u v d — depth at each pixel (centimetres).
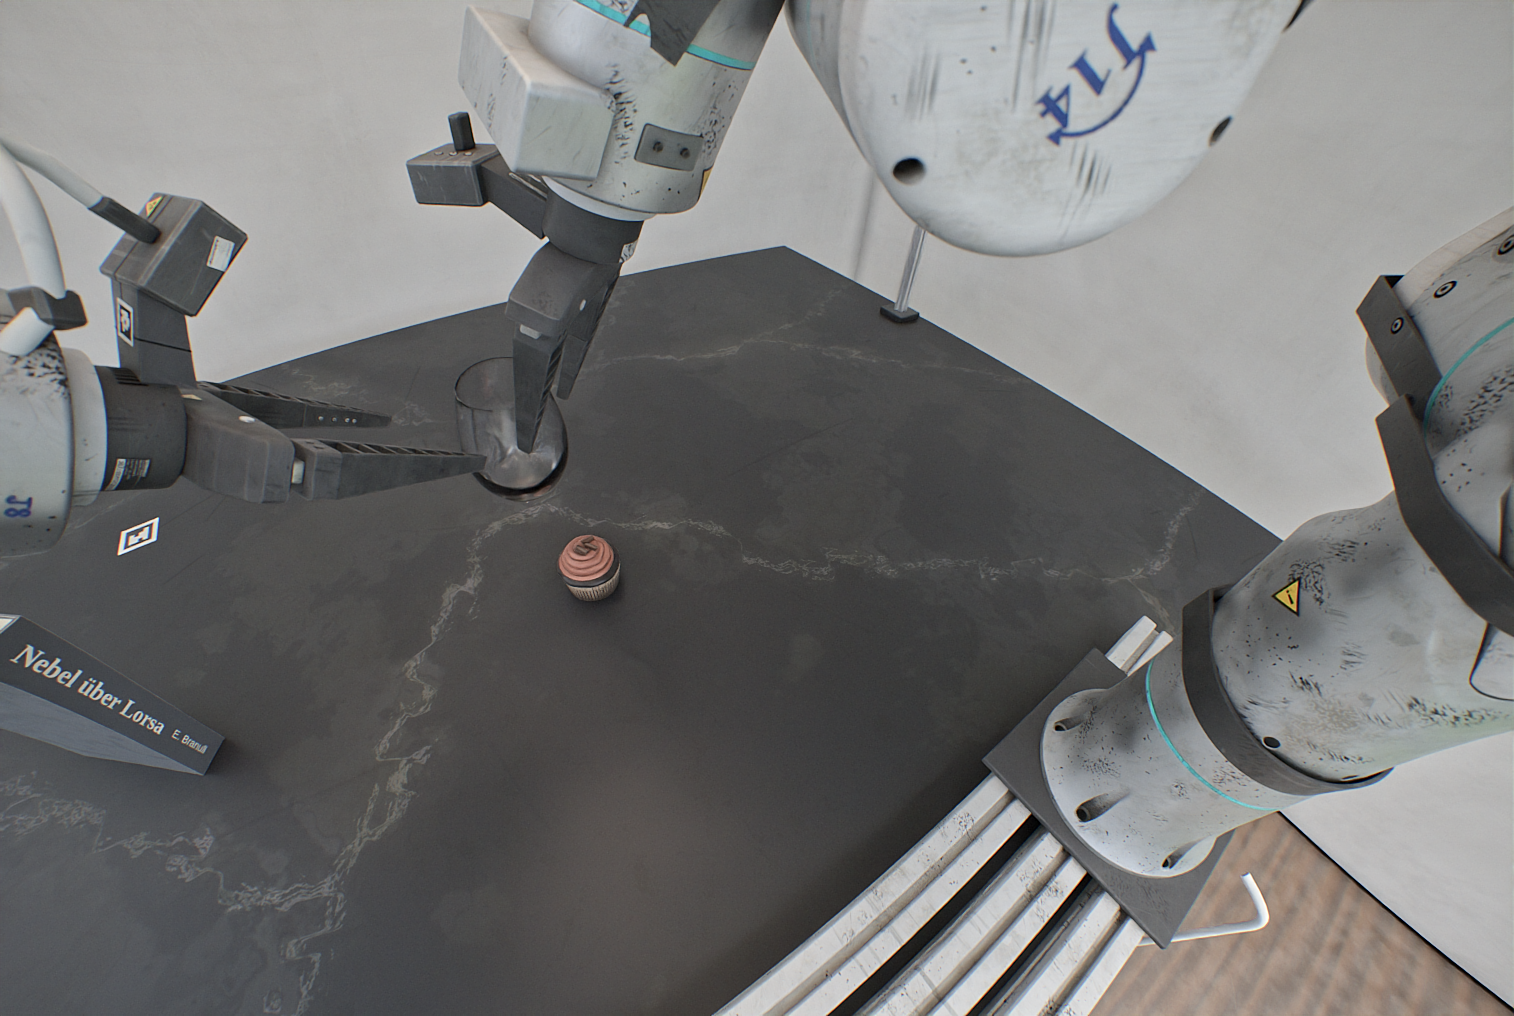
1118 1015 83.8
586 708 46.7
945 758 45.5
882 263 154.3
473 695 46.6
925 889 34.9
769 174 126.0
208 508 59.4
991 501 69.4
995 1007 31.5
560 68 18.3
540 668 49.0
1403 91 59.3
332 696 45.0
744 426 77.1
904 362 93.7
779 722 47.1
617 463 69.8
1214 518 70.6
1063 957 31.7
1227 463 98.3
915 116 10.6
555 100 17.3
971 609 57.0
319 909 33.4
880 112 10.8
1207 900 97.5
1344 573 20.3
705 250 130.7
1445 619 16.8
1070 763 38.5
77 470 15.3
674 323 98.3
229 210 72.6
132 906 31.6
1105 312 107.9
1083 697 43.1
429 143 83.9
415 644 49.5
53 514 14.2
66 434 13.8
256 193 73.4
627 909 36.1
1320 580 21.5
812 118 121.6
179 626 47.9
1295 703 22.8
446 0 71.3
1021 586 59.7
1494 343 16.5
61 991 28.3
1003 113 10.5
